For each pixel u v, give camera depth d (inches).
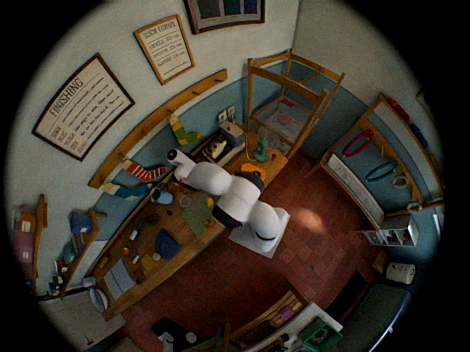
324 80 31.09
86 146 14.70
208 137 42.81
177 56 15.52
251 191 15.31
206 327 49.92
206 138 42.44
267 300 52.86
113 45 7.19
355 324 24.92
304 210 65.97
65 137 10.27
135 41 8.93
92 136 14.72
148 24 7.67
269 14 13.91
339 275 49.41
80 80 7.24
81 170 16.28
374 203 40.77
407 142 15.09
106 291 30.61
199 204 38.12
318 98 19.36
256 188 15.60
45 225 8.82
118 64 10.17
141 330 48.48
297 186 70.77
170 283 61.41
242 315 51.26
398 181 24.90
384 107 17.73
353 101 27.44
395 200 29.17
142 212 39.62
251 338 37.64
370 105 22.33
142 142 25.28
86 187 19.15
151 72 15.23
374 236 44.31
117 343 32.80
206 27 12.49
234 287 57.86
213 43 17.03
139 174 27.95
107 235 33.76
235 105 39.27
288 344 21.14
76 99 8.58
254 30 17.71
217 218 15.19
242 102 40.38
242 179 15.79
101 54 6.98
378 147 28.63
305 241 60.62
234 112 41.98
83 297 37.46
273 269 58.56
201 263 64.11
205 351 36.90
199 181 16.67
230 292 57.09
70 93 7.17
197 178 17.06
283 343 21.33
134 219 39.20
